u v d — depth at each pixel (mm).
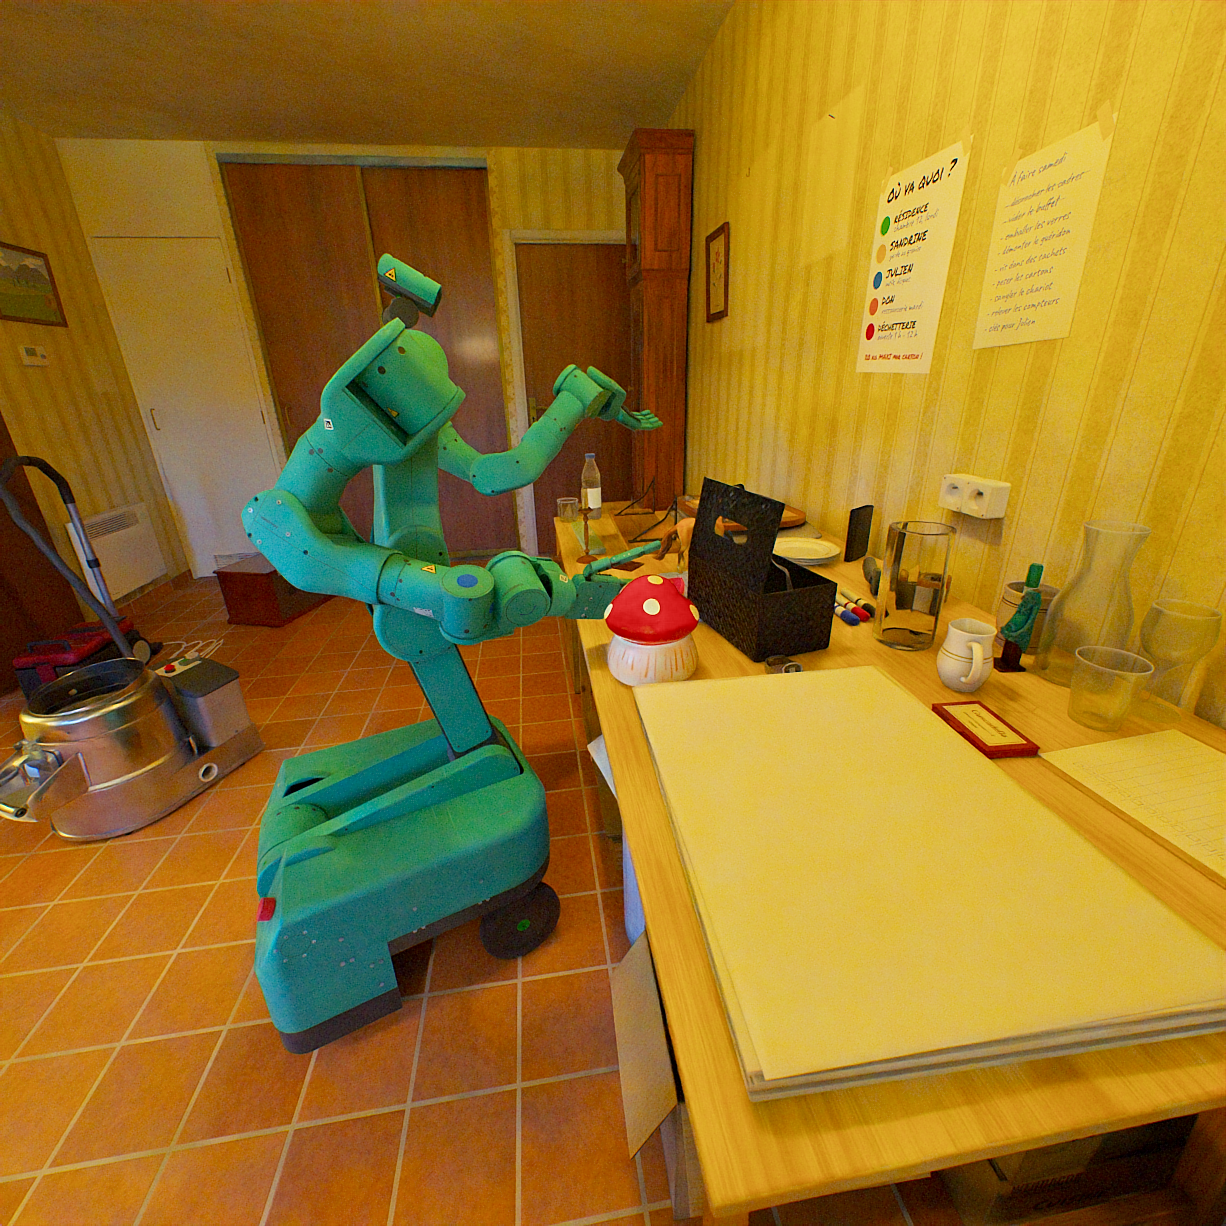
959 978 409
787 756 653
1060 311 926
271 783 1868
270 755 2011
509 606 827
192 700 1809
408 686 2447
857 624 1054
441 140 3194
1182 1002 390
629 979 988
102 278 3264
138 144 3076
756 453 2207
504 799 1214
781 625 918
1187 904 494
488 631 850
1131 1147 788
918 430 1285
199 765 1813
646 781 665
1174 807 596
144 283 3300
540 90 2678
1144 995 395
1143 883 516
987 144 1043
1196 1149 717
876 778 613
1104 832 573
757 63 1941
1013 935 439
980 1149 345
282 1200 906
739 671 907
